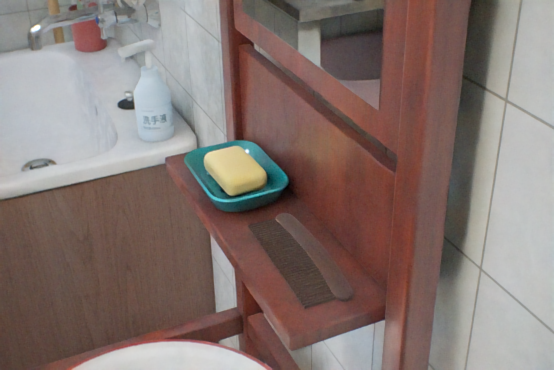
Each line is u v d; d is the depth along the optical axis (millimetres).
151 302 1385
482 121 565
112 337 1384
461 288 644
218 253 1349
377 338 822
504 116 540
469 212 607
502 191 562
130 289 1351
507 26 515
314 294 661
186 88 1291
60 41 1846
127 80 1495
